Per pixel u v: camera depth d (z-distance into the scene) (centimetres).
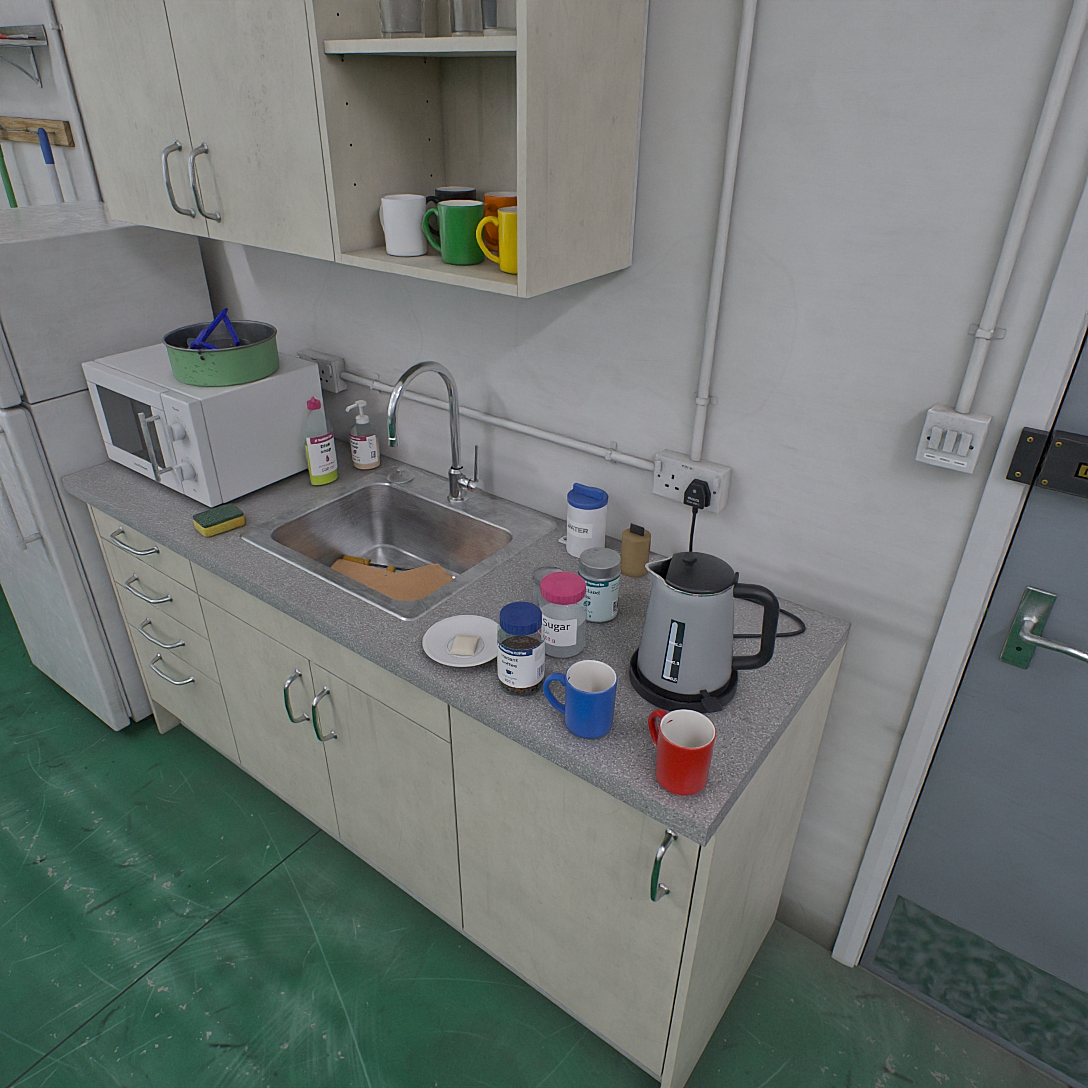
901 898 169.5
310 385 195.9
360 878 204.9
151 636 208.8
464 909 171.7
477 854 158.4
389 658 140.7
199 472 180.8
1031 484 123.7
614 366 158.7
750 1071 165.7
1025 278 111.5
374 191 147.9
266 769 208.1
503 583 160.5
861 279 124.4
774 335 136.5
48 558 214.5
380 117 143.9
